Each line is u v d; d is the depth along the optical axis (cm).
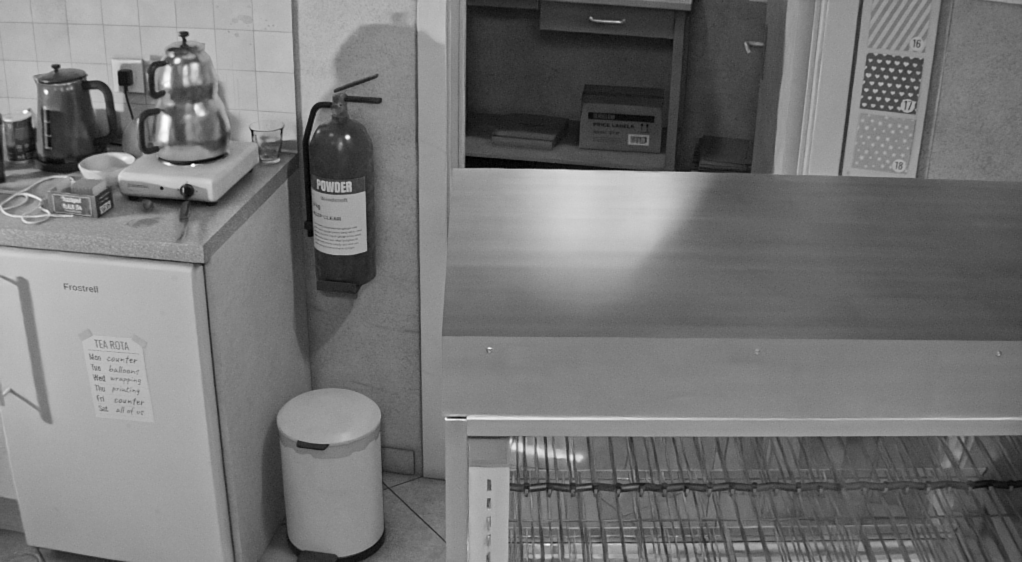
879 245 150.4
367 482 304.9
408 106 300.4
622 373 129.0
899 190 167.7
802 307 134.5
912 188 168.6
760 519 162.9
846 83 278.9
